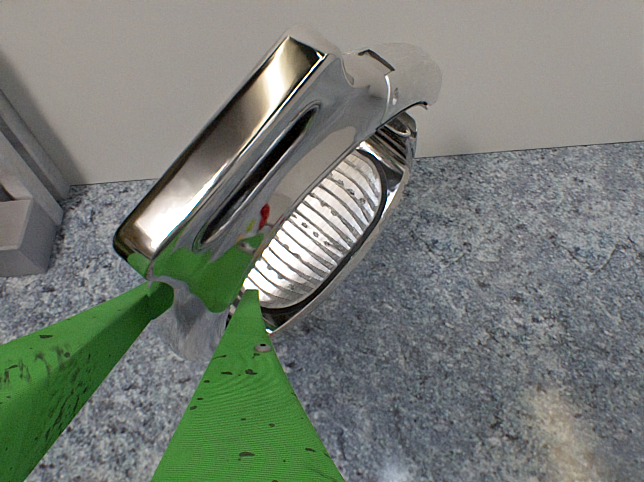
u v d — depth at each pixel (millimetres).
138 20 252
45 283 310
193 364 281
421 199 356
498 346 290
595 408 270
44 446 74
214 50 274
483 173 372
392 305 305
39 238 308
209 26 260
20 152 302
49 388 74
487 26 282
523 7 274
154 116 310
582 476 249
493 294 311
